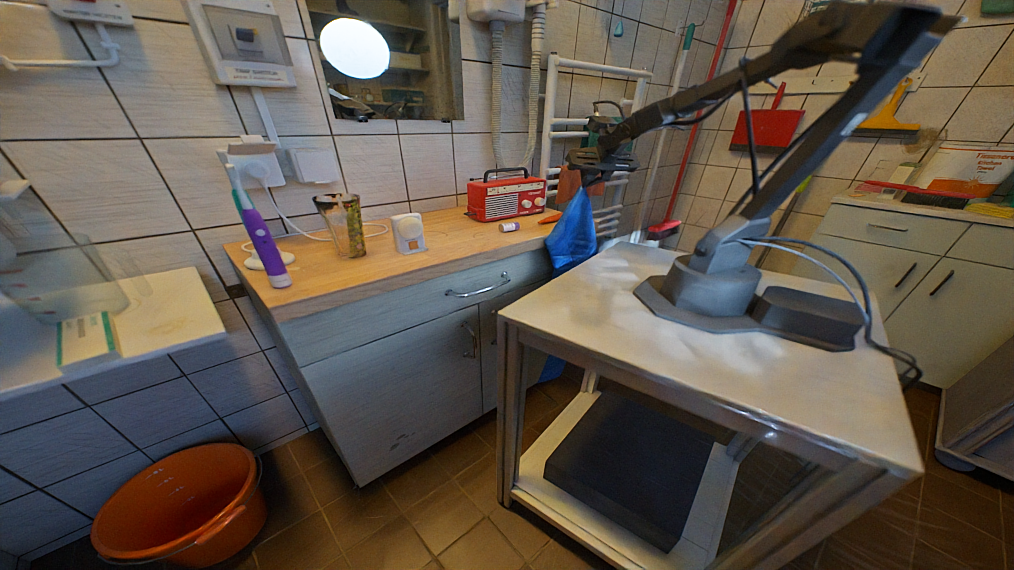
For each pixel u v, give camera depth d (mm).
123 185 628
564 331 510
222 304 821
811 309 491
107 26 537
